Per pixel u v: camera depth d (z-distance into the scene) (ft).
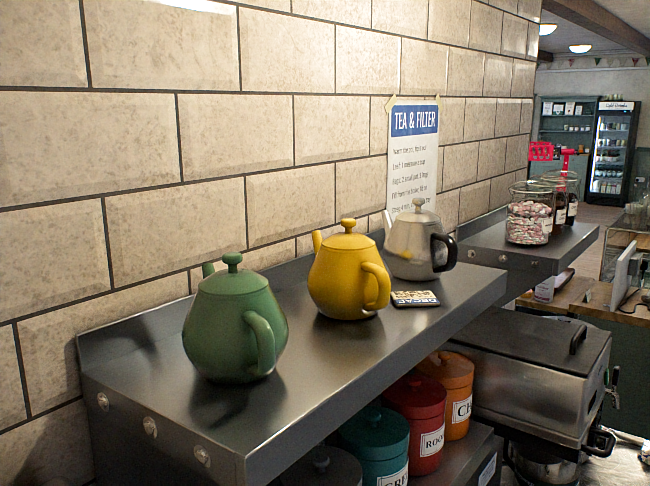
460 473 2.757
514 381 3.052
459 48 3.831
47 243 1.678
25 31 1.537
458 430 2.996
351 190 2.991
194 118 2.057
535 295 8.784
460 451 2.918
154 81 1.897
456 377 2.900
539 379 2.962
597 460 4.742
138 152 1.885
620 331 7.903
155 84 1.905
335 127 2.782
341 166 2.885
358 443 2.339
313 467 2.186
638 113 31.624
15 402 1.674
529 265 3.938
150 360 1.888
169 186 2.021
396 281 2.714
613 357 8.036
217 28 2.080
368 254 2.177
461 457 2.869
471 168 4.319
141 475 1.730
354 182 3.003
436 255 2.627
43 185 1.641
